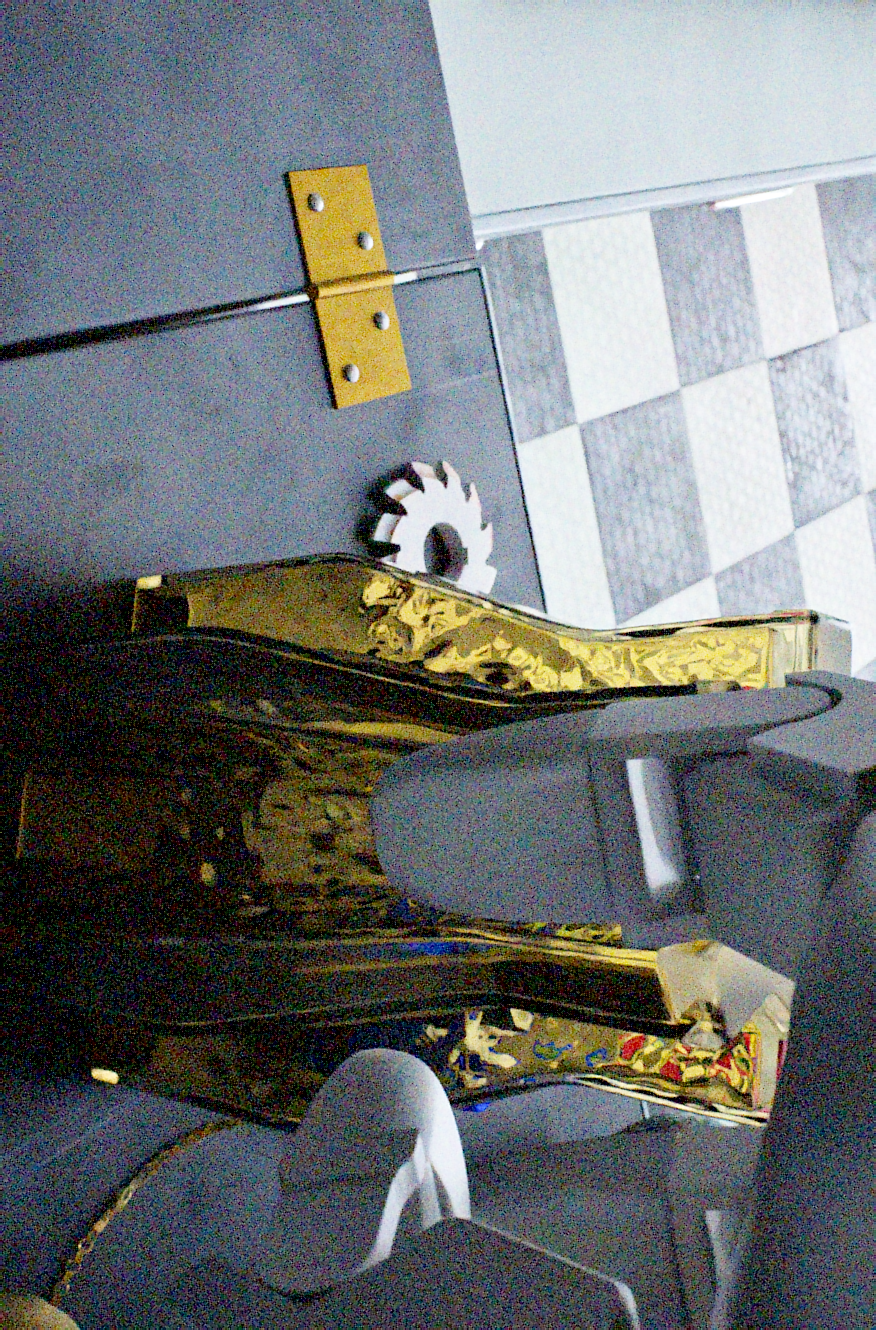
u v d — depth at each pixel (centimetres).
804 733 17.7
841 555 298.8
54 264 43.6
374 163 54.0
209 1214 46.0
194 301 47.5
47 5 43.9
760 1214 11.1
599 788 19.0
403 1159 16.1
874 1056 11.4
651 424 250.0
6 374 42.2
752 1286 10.6
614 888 19.3
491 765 19.7
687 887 20.0
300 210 50.9
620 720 19.5
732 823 17.4
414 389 55.0
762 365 279.0
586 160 73.2
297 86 51.3
